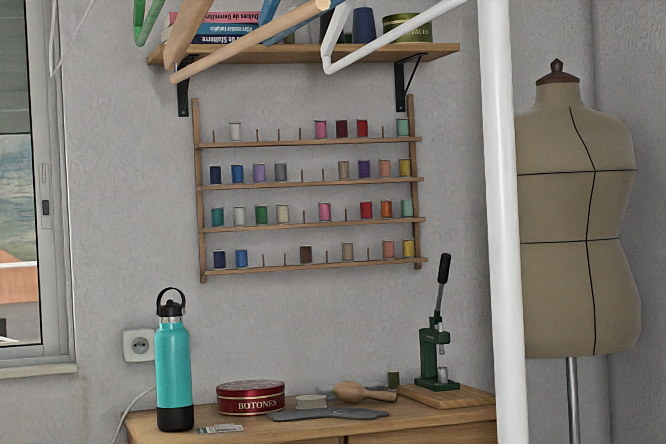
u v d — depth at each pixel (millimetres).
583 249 2666
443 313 2934
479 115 2966
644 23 2825
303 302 2827
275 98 2810
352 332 2863
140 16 983
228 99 2776
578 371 3044
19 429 2631
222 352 2768
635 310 2712
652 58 2800
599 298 2658
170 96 2735
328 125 2848
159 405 2411
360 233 2871
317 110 2840
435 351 2736
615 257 2701
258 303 2794
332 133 2851
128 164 2706
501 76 934
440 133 2934
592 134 2690
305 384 2827
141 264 2713
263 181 2751
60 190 2721
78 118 2673
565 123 2693
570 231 2655
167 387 2398
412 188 2896
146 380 2715
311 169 2835
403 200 2861
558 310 2634
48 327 2717
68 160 2666
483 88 941
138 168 2713
